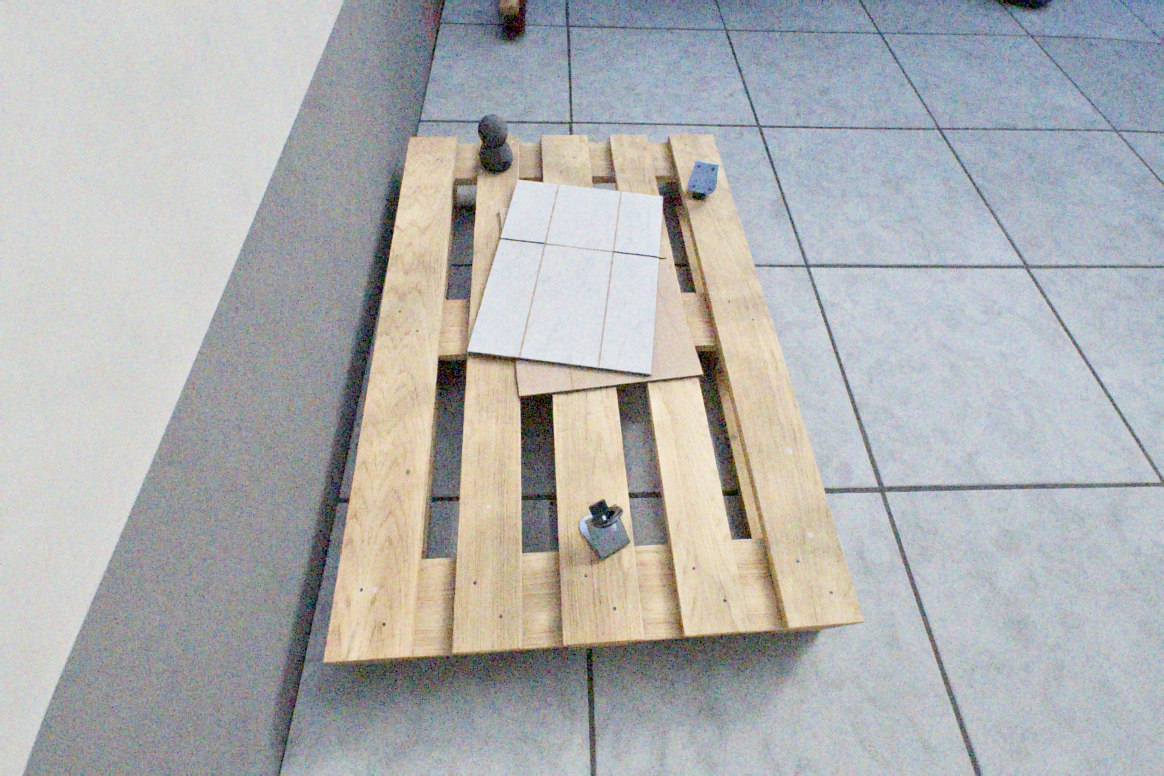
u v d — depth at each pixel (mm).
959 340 1219
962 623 903
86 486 461
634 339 987
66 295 444
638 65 1775
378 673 833
